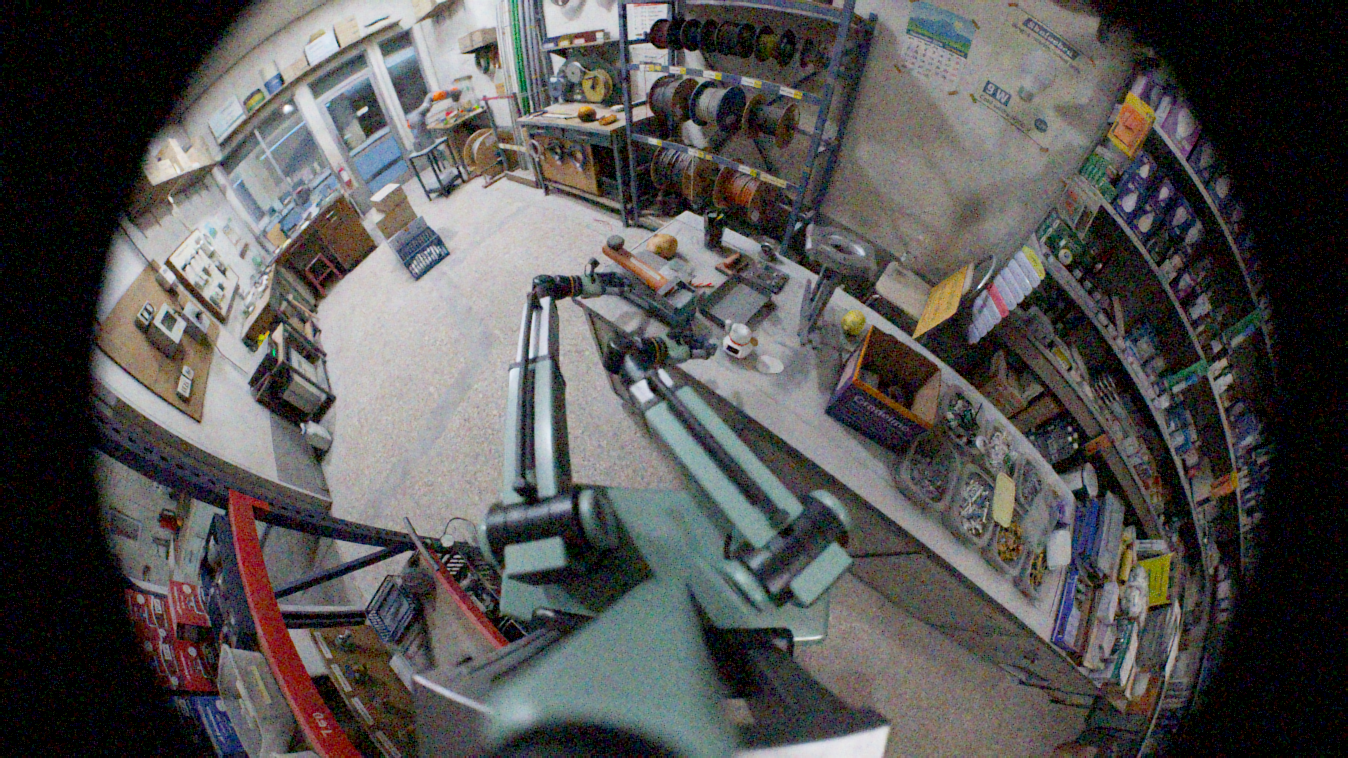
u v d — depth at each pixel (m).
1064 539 0.549
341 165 2.133
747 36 0.911
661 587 0.378
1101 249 0.609
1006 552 0.611
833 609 1.296
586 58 1.504
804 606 0.341
